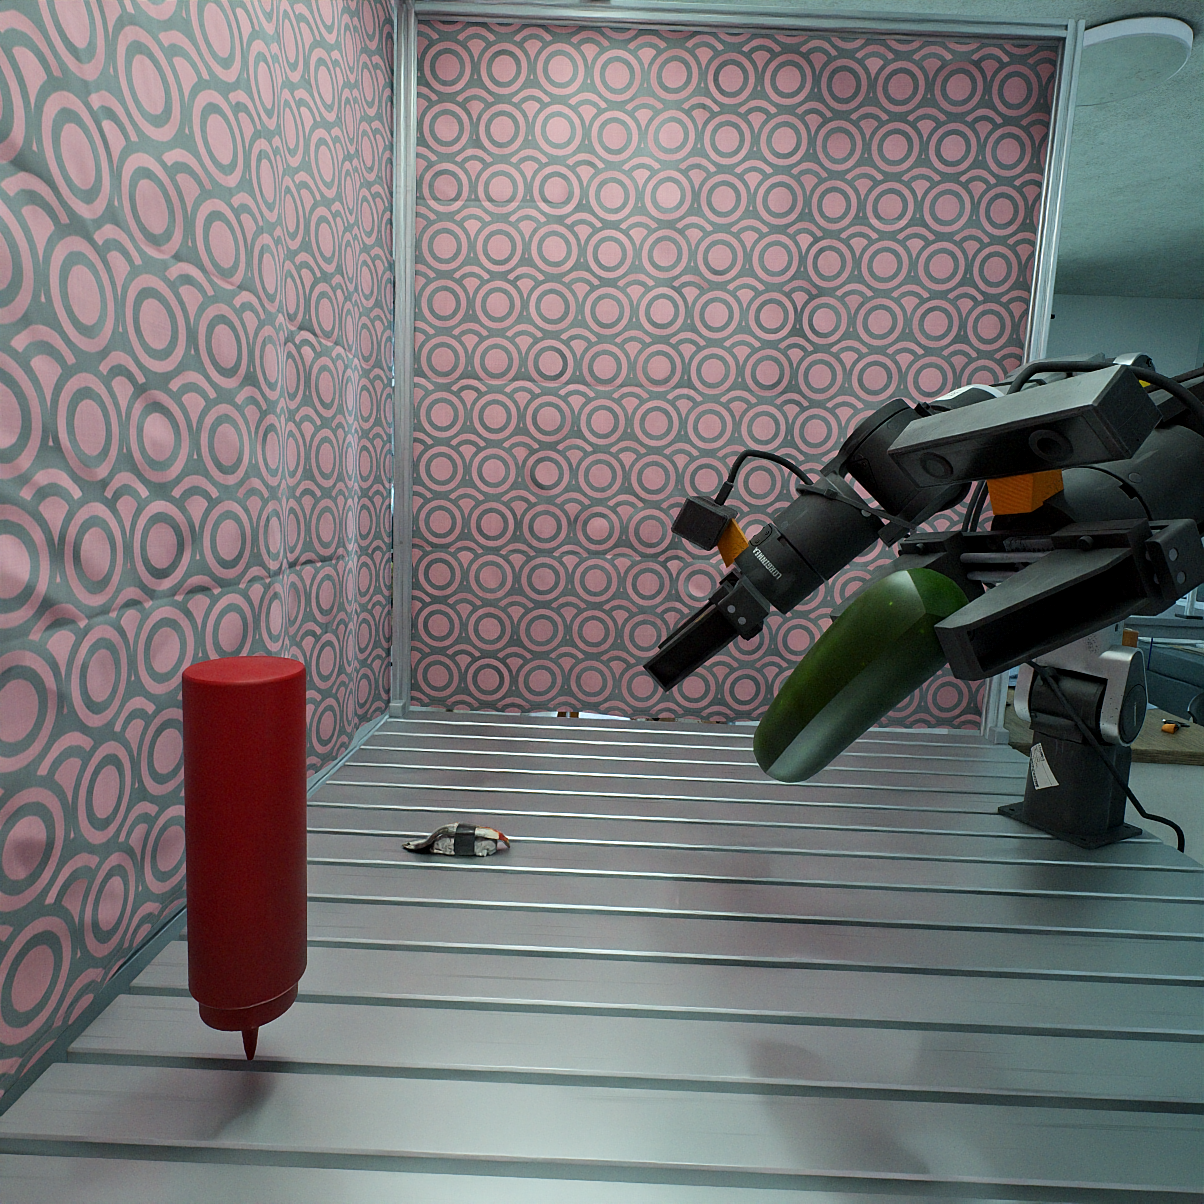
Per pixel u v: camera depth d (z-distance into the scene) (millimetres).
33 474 367
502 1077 392
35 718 374
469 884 573
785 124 922
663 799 758
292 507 697
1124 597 307
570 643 1022
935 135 926
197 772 344
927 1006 455
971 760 913
